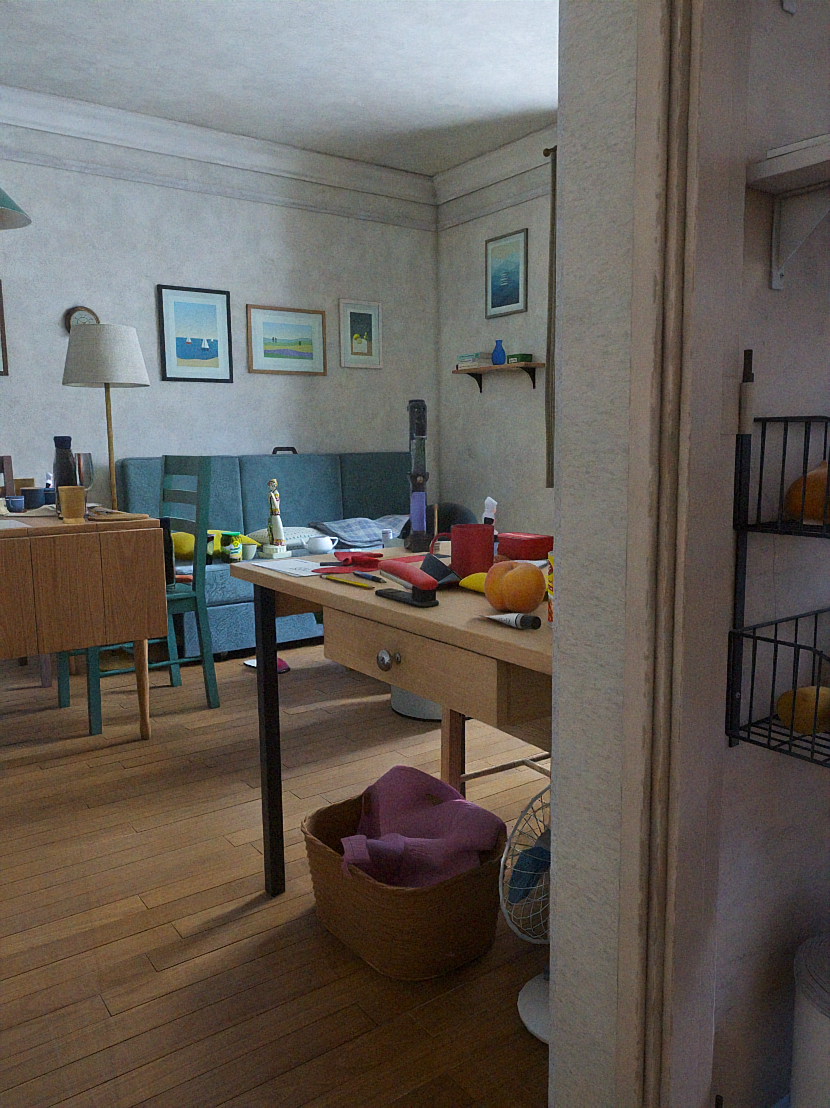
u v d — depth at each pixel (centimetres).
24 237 405.1
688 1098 88.1
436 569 145.3
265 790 183.7
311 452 507.4
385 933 155.9
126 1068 135.6
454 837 172.5
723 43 74.3
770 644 98.1
